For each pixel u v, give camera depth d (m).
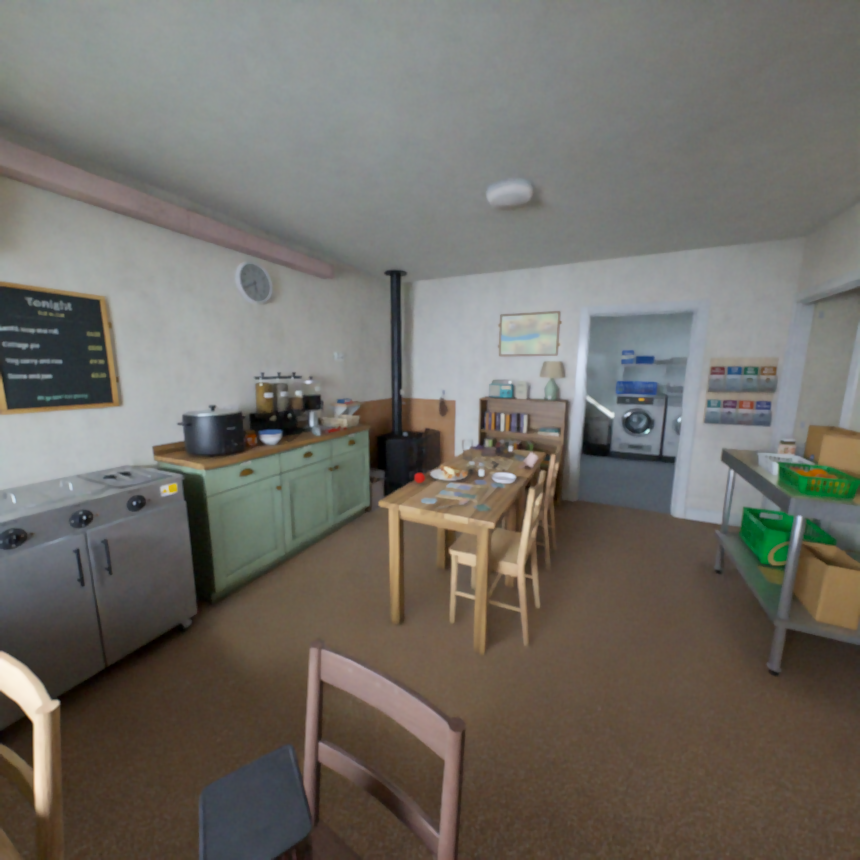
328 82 1.364
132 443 2.152
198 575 2.238
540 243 3.098
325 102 1.467
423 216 2.558
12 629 1.363
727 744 1.419
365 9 1.087
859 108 1.495
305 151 1.799
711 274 3.218
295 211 2.489
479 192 2.206
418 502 1.921
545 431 3.808
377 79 1.349
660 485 4.561
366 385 4.209
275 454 2.509
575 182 2.084
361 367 4.098
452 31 1.156
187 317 2.378
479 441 4.082
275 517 2.550
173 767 1.328
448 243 3.108
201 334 2.467
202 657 1.827
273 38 1.185
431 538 3.109
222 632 1.999
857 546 2.082
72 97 1.453
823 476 1.654
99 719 1.507
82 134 1.683
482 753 1.379
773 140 1.701
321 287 3.446
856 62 1.272
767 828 1.163
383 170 1.966
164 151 1.808
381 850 1.102
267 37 1.181
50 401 1.813
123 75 1.341
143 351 2.168
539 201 2.321
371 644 1.916
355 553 2.852
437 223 2.680
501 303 4.044
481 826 1.161
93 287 1.940
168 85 1.386
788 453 2.220
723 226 2.720
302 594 2.335
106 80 1.365
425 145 1.744
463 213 2.505
